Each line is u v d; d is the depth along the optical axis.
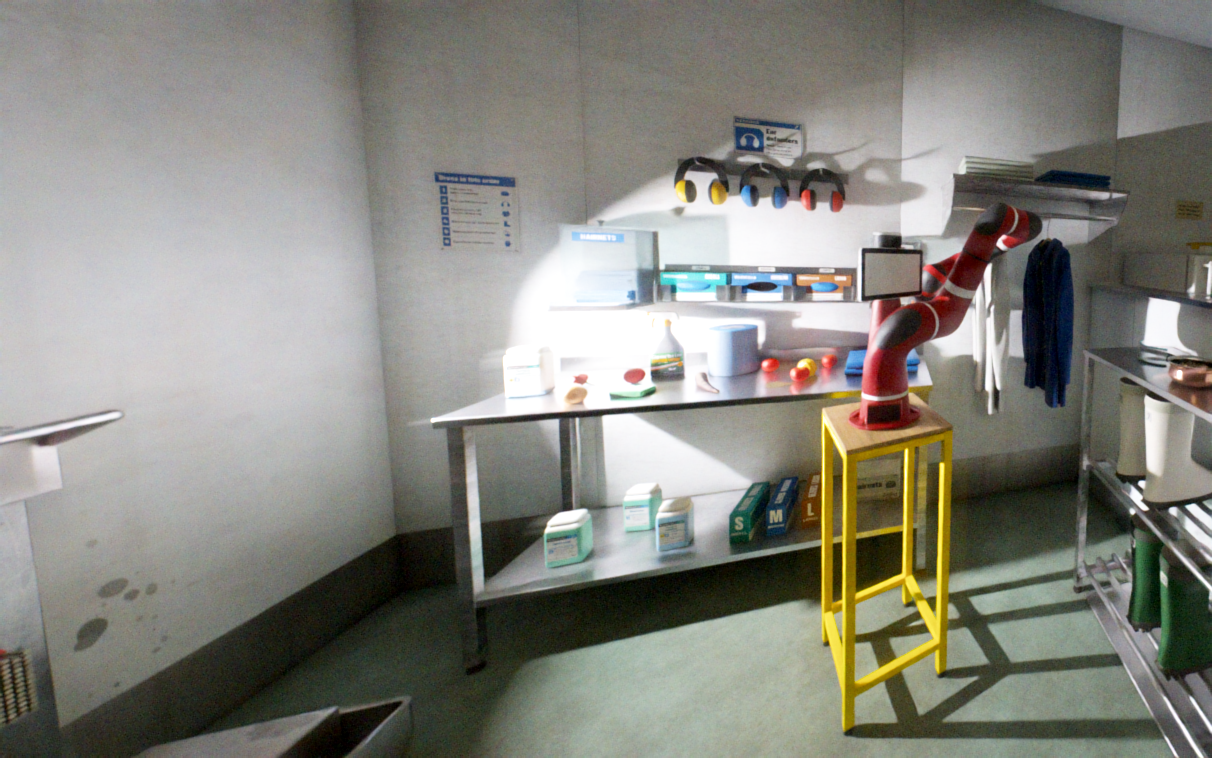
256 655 1.179
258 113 1.170
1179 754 1.112
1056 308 1.805
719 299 1.715
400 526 1.517
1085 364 1.585
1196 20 2.238
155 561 1.015
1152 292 1.793
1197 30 2.335
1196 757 1.107
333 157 1.329
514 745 1.083
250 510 1.166
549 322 1.608
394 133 1.429
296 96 1.245
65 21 0.896
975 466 2.243
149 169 1.000
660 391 1.446
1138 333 1.940
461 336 1.529
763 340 1.857
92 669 0.936
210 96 1.088
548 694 1.207
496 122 1.511
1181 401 1.057
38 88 0.868
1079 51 2.243
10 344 0.844
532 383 1.353
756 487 1.688
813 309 1.914
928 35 1.980
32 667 0.843
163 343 1.022
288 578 1.242
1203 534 1.526
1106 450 2.209
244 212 1.148
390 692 1.197
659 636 1.396
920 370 1.814
